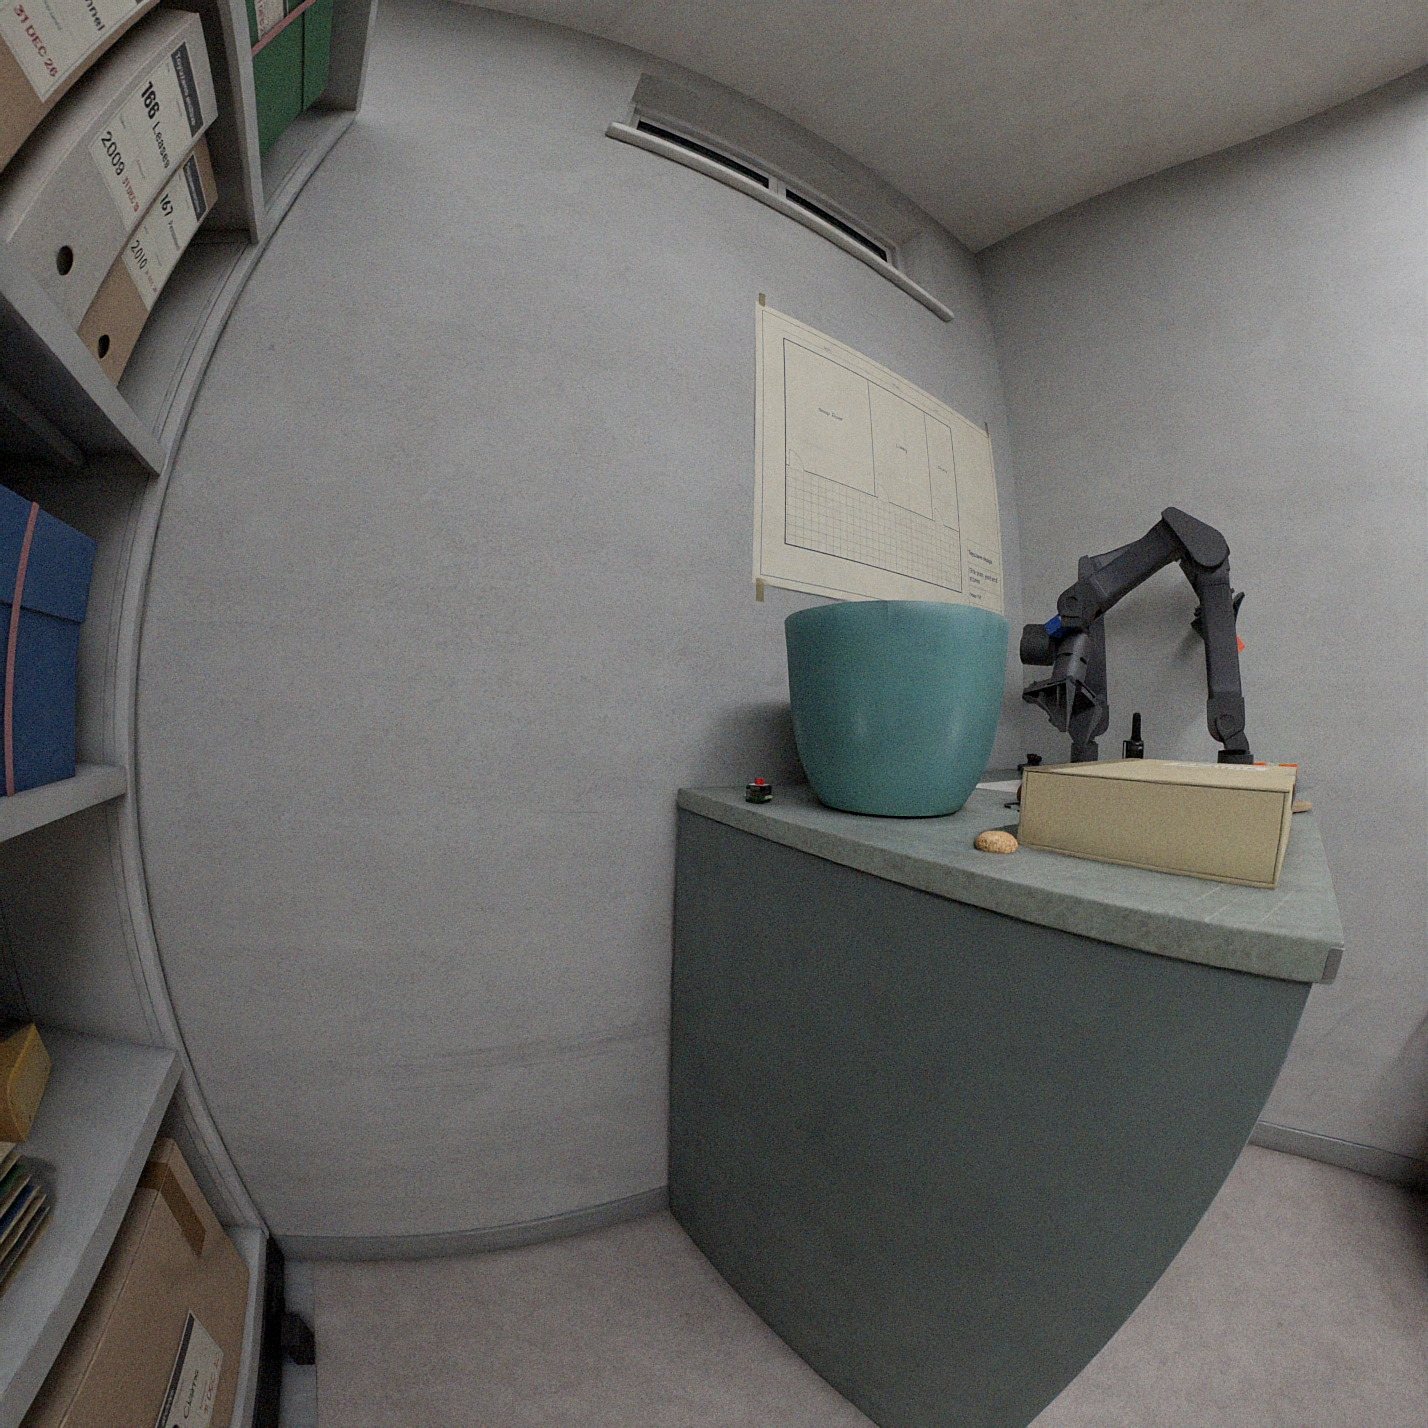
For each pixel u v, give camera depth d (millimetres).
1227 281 718
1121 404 1090
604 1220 709
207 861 461
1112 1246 193
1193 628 976
